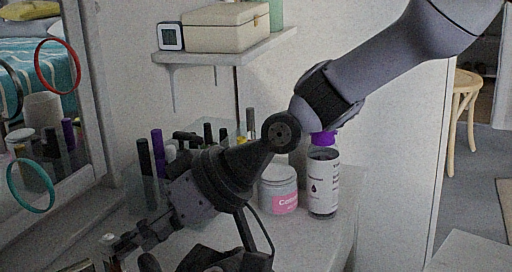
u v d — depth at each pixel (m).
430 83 1.070
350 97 0.383
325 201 0.642
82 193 0.763
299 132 0.402
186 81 1.049
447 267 0.590
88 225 0.647
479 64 3.863
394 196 1.213
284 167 0.688
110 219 0.681
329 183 0.633
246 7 0.914
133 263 0.581
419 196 1.186
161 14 0.928
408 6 0.334
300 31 1.143
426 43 0.325
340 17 1.093
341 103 0.388
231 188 0.425
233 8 0.909
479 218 1.935
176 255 0.595
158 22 0.921
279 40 1.017
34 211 0.498
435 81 1.064
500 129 2.826
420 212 1.201
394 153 1.169
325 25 1.114
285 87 1.215
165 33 0.911
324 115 0.395
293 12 1.132
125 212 0.698
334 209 0.654
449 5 0.306
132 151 0.885
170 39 0.912
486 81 3.793
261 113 1.271
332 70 0.385
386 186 1.211
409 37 0.334
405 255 1.266
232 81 1.281
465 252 0.616
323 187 0.634
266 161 0.430
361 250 1.314
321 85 0.390
